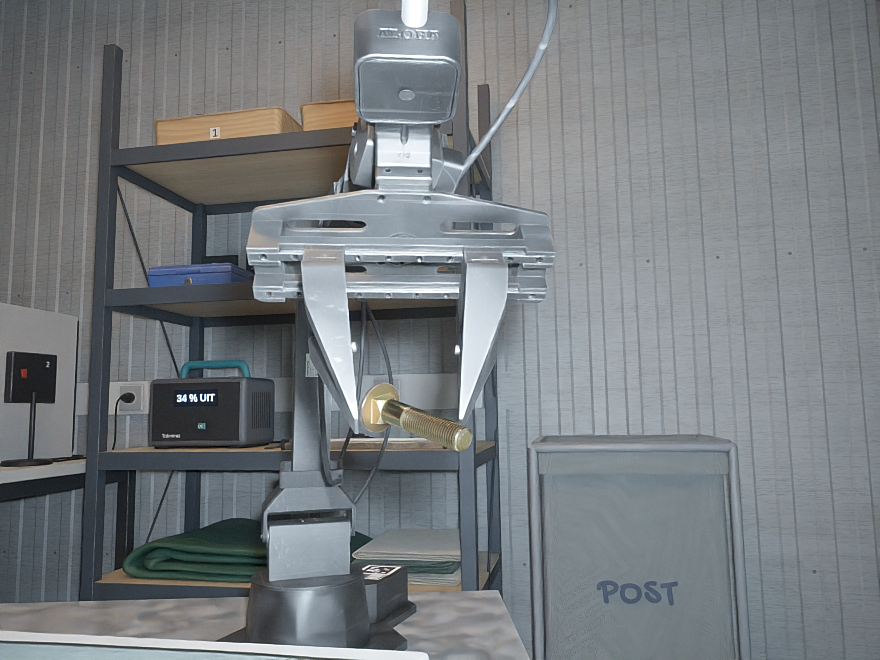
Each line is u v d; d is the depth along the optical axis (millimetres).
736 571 1518
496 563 1941
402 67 299
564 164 2203
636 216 2144
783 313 2031
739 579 1511
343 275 312
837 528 1941
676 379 2066
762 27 2135
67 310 2492
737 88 2129
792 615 1933
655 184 2138
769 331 2027
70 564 2376
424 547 1762
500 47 2290
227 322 2283
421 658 490
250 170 2020
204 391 1875
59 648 516
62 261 2519
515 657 741
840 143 2050
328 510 780
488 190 2135
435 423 290
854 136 2048
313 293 307
